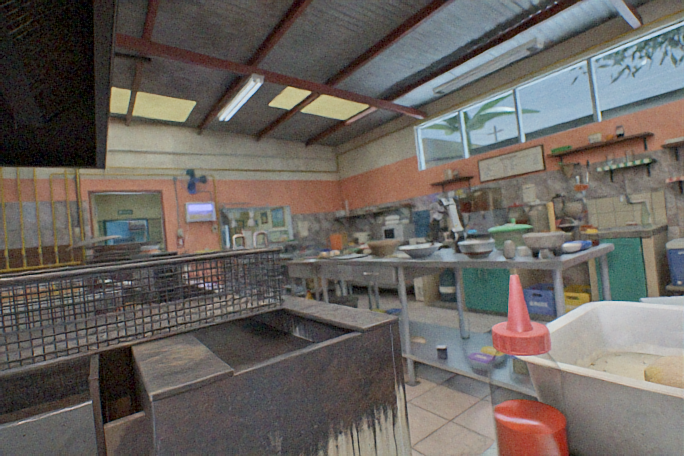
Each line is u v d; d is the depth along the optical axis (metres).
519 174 4.104
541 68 3.804
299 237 6.480
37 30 1.363
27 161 2.679
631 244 2.809
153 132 5.152
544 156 3.878
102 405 0.275
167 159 5.238
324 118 5.534
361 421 0.312
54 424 0.436
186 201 5.351
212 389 0.239
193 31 3.087
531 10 3.089
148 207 9.557
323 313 0.395
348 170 6.858
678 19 2.883
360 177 6.571
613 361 0.413
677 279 2.635
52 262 4.313
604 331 0.453
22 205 4.196
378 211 5.908
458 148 7.601
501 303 3.786
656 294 2.712
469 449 1.655
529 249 1.865
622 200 3.072
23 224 4.187
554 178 3.808
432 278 4.751
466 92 4.623
